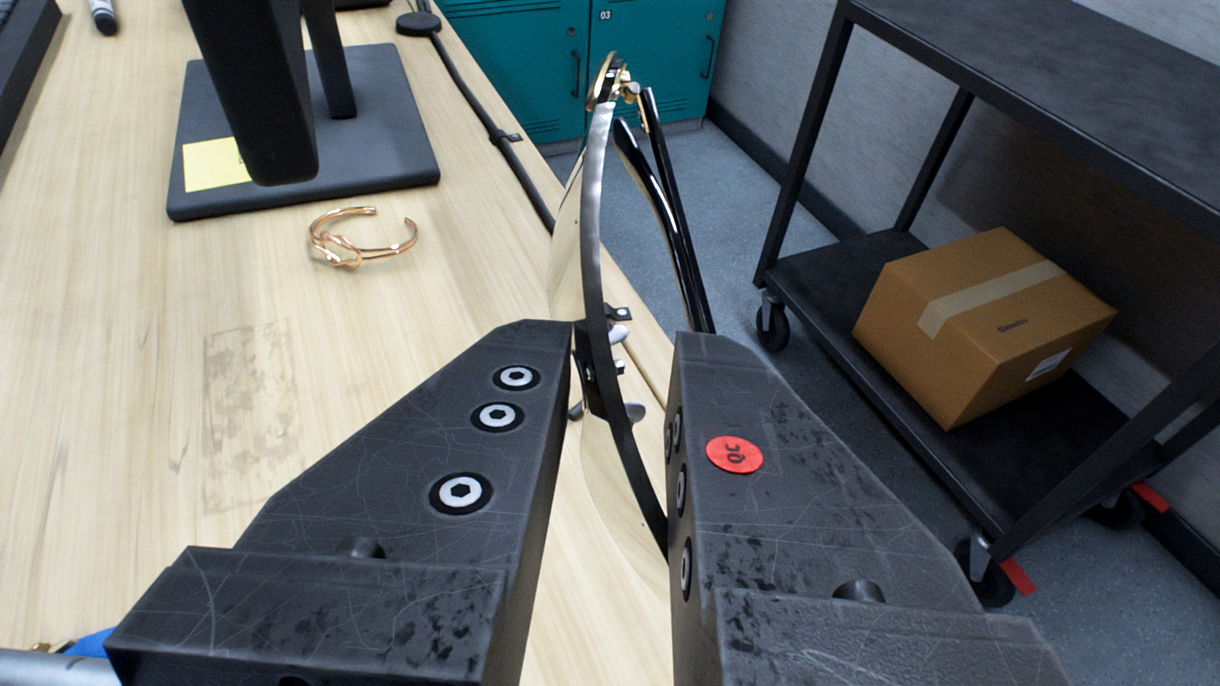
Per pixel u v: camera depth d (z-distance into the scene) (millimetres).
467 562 76
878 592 69
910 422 1223
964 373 1136
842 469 97
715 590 66
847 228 1925
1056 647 1166
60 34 565
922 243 1623
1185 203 717
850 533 85
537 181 457
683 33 2056
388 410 101
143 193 416
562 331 129
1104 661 1153
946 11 1066
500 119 513
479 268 389
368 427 97
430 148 457
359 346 340
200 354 328
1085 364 1386
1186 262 1163
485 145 485
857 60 1733
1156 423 806
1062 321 1153
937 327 1162
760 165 2228
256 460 289
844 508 89
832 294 1462
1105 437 1232
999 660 61
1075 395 1302
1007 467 1167
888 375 1303
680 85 2190
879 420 1501
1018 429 1230
